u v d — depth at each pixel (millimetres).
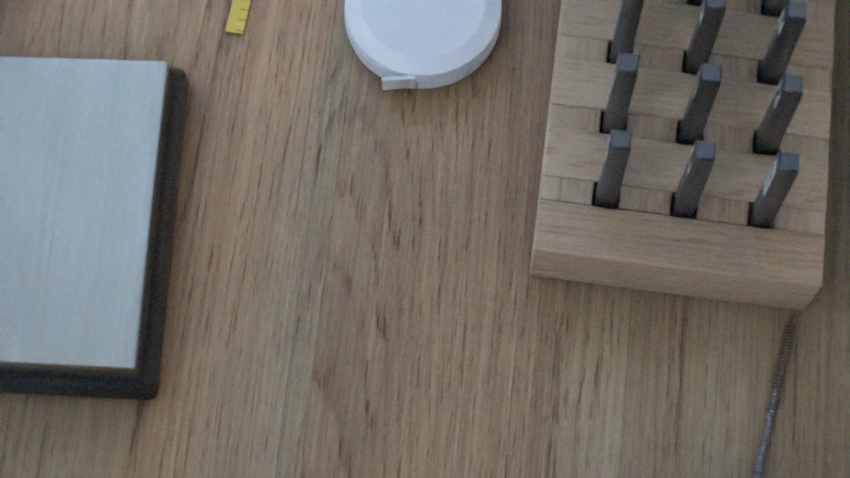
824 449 516
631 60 482
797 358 525
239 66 557
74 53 558
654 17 535
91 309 504
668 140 522
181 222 539
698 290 525
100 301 505
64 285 506
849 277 534
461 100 553
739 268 507
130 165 519
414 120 551
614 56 527
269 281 533
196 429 517
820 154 520
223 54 558
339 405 520
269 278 533
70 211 514
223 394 520
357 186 543
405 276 533
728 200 515
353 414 519
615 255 508
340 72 556
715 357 525
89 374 507
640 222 512
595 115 524
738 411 519
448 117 551
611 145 474
